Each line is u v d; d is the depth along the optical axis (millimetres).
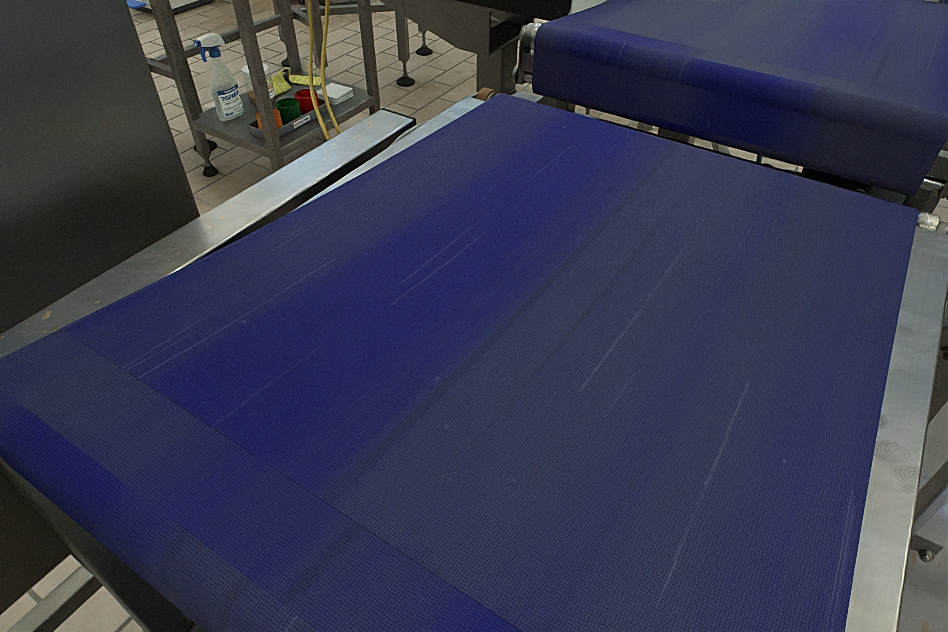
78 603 832
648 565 226
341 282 347
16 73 385
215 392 275
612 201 436
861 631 238
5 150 396
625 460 264
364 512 233
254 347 300
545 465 259
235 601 205
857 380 311
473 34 762
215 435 256
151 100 465
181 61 1914
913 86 518
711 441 276
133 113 457
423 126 529
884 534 267
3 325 436
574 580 219
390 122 582
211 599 208
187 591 212
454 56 2943
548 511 241
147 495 231
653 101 563
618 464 262
